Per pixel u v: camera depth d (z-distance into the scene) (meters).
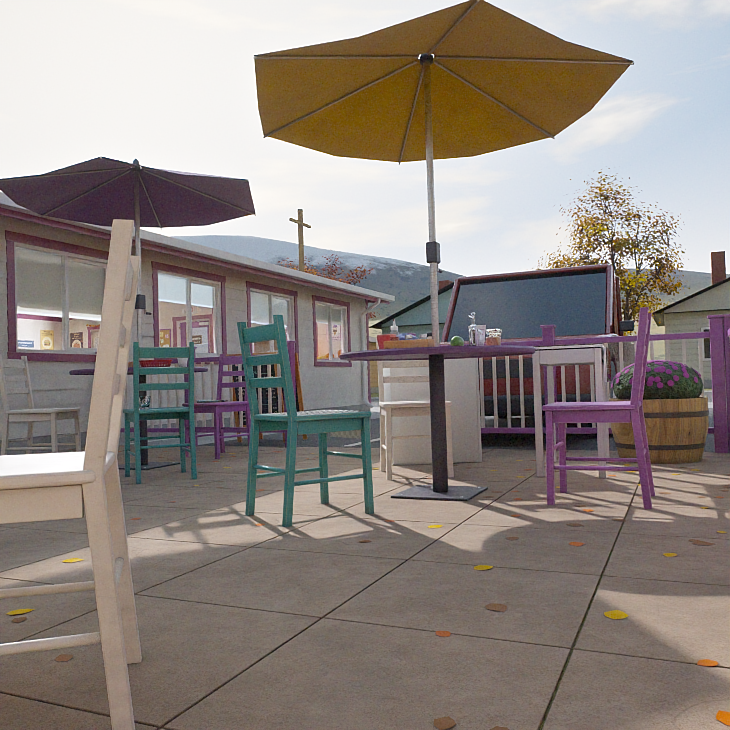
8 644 1.154
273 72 3.339
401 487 3.920
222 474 4.739
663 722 1.193
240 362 6.192
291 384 2.967
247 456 5.895
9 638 1.697
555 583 2.014
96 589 1.185
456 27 3.147
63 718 1.274
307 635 1.657
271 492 3.880
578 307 7.637
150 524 3.069
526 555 2.340
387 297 13.934
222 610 1.861
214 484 4.265
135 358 4.399
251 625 1.738
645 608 1.776
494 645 1.560
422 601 1.886
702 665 1.417
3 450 5.277
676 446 4.572
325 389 12.394
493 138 4.352
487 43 3.289
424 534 2.706
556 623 1.687
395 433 4.955
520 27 2.958
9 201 6.121
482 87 3.923
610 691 1.316
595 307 7.555
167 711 1.289
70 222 6.794
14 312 6.659
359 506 3.359
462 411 4.999
